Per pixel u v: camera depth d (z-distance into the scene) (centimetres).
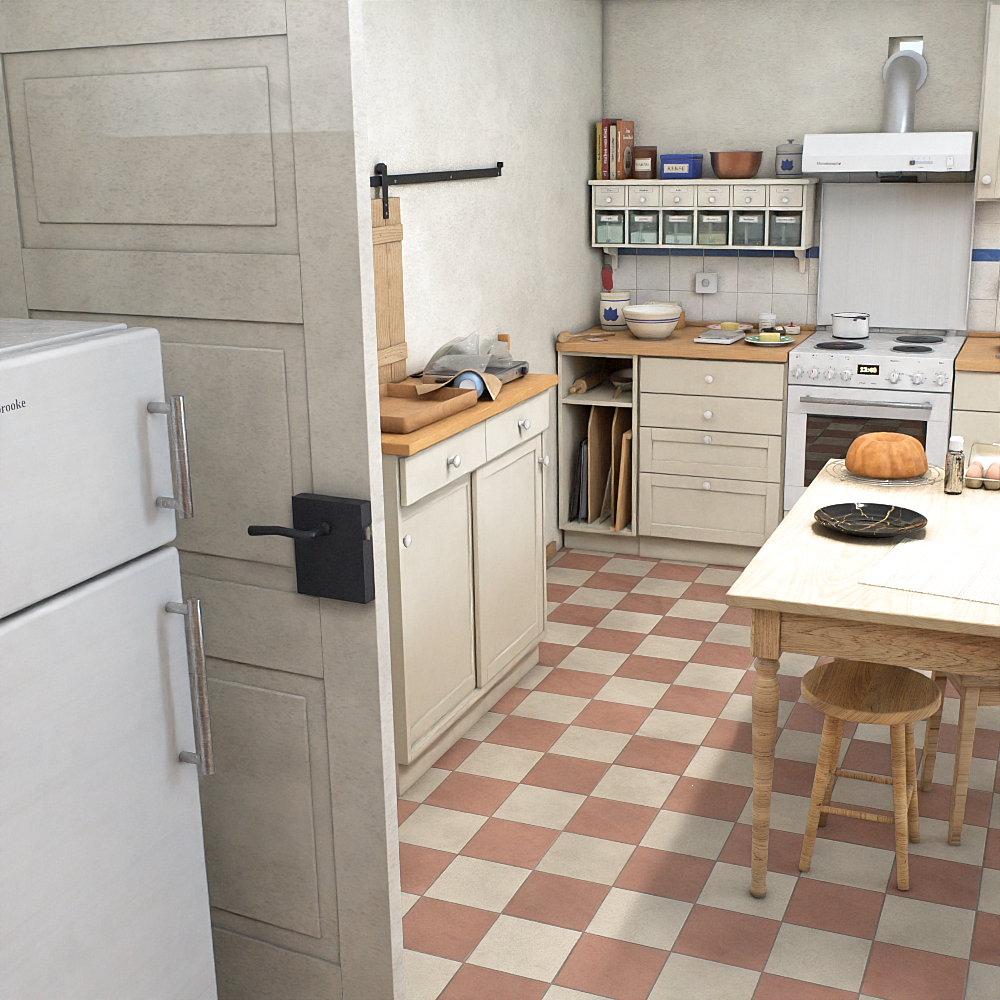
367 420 213.4
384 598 223.9
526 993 272.5
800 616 282.6
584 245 563.1
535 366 522.9
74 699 191.3
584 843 330.2
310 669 231.5
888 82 505.7
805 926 293.6
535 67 496.7
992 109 479.8
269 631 233.7
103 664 196.6
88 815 196.4
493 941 290.5
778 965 280.0
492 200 470.8
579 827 337.9
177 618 212.6
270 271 215.0
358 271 207.2
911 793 318.1
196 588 239.3
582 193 555.3
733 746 381.0
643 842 330.1
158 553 207.9
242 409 224.7
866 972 277.0
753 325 564.8
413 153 412.2
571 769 369.0
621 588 516.0
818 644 282.6
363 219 206.4
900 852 305.2
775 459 516.4
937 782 357.4
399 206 401.4
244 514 230.1
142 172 222.3
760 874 302.8
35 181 233.7
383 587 223.2
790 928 293.0
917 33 513.5
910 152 480.0
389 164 398.5
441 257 436.8
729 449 523.5
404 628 342.4
